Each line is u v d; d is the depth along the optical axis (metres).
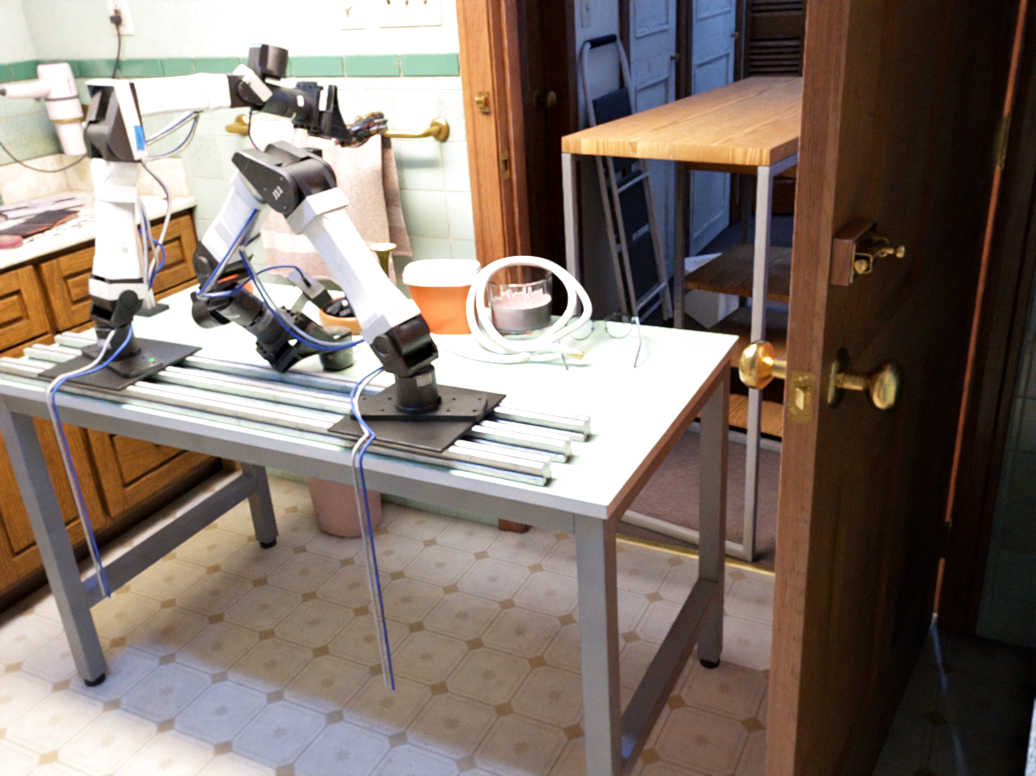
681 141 2.045
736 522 2.481
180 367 1.728
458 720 1.898
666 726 1.849
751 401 2.147
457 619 2.188
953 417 1.782
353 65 2.167
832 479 1.054
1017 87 1.604
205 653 2.139
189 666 2.102
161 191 2.586
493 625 2.160
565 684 1.971
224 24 2.300
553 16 2.981
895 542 1.484
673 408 1.470
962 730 1.797
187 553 2.515
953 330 1.604
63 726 1.961
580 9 3.088
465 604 2.237
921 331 1.351
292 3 2.191
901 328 1.229
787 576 1.045
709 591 1.865
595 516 1.241
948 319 1.579
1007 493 1.881
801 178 0.873
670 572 2.300
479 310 1.728
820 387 0.942
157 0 2.363
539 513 1.295
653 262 3.591
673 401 1.492
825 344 0.929
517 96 2.131
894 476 1.398
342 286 1.391
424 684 1.999
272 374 1.627
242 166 1.380
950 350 1.614
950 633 2.042
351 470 1.431
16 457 1.837
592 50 3.213
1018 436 1.829
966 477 1.900
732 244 4.767
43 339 2.218
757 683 1.940
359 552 2.465
